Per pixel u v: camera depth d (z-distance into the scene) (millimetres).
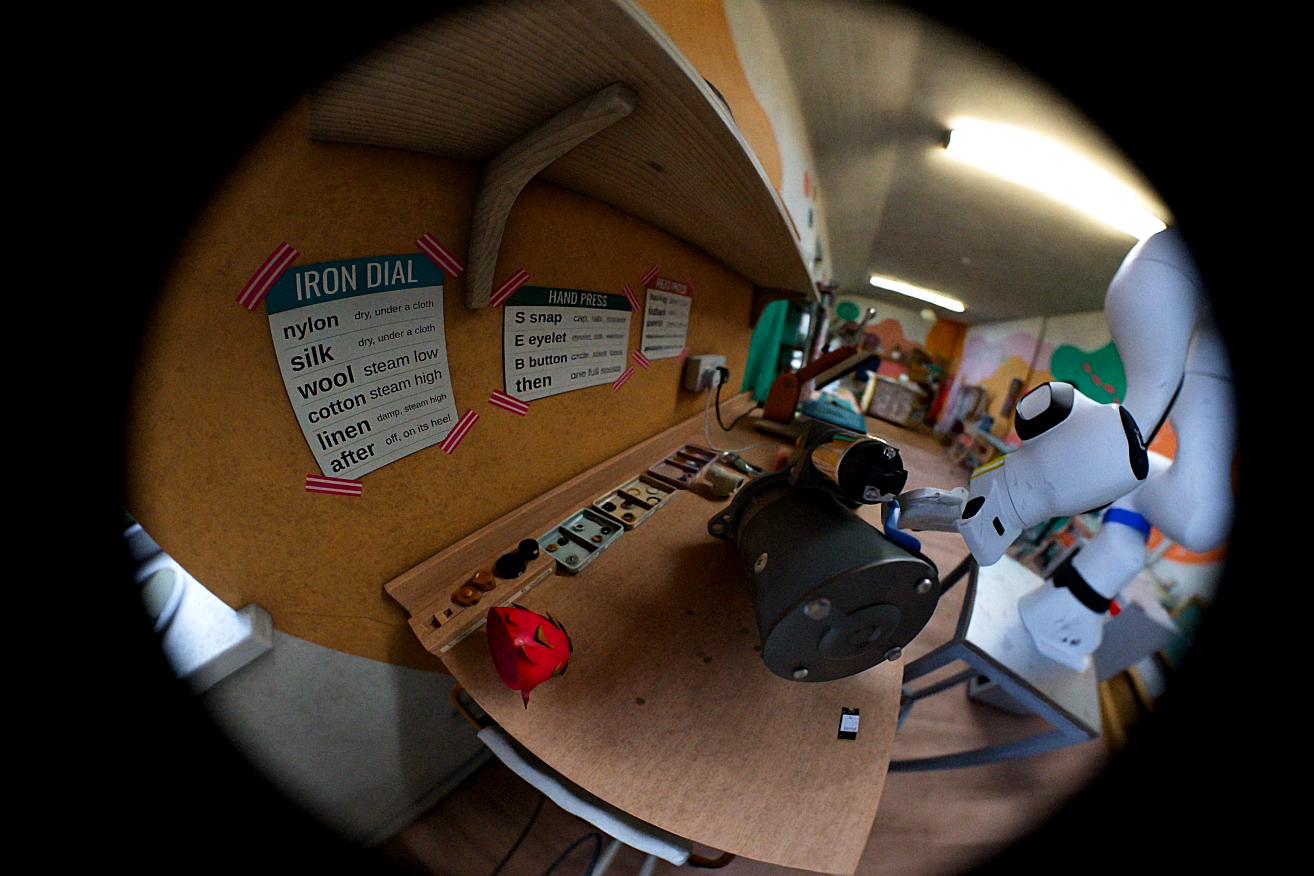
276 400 68
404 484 195
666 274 417
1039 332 1593
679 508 466
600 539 369
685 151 124
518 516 333
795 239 314
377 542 171
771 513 254
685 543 392
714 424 844
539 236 208
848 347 657
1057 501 95
